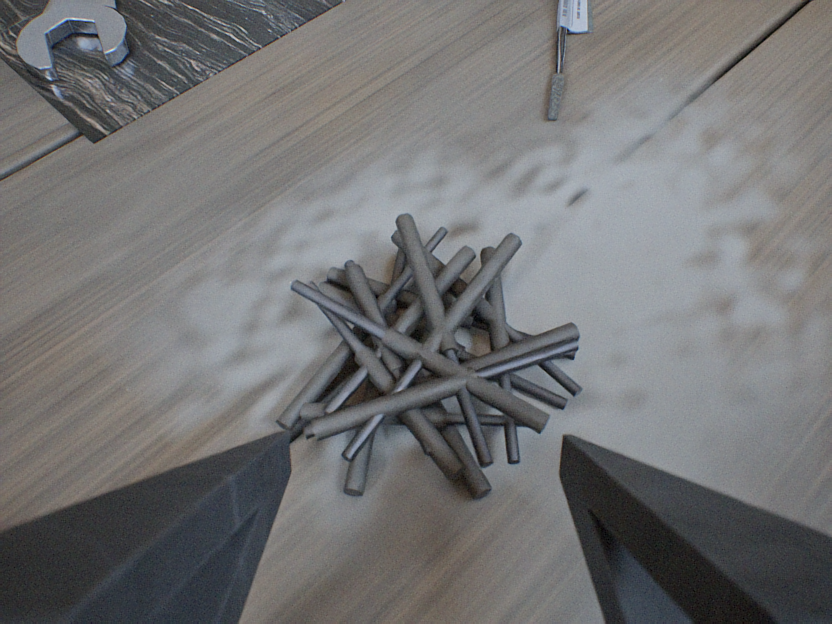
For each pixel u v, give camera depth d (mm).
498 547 167
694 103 251
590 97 253
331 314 186
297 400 177
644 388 189
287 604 160
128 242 218
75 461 180
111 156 239
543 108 250
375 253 214
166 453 180
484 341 197
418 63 264
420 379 175
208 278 211
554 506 172
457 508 172
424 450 166
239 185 231
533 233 218
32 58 255
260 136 243
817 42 269
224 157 238
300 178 232
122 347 198
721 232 219
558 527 169
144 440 182
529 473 177
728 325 200
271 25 276
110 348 198
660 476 114
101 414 187
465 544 167
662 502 102
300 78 260
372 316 185
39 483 176
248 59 266
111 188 231
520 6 283
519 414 165
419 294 186
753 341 197
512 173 233
